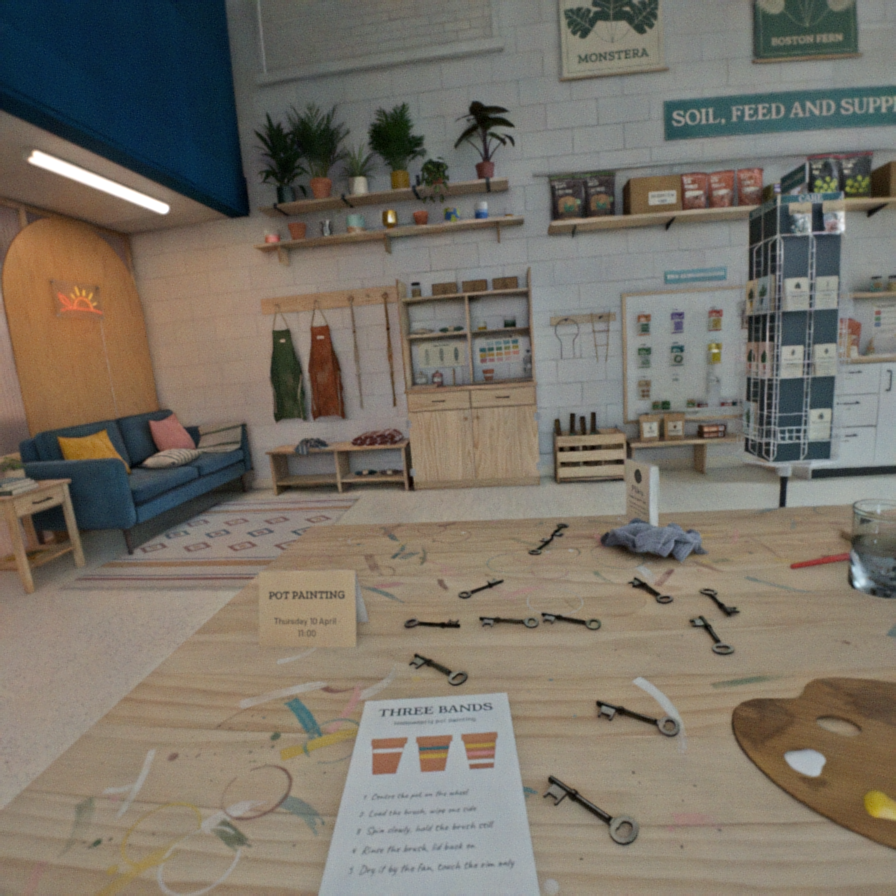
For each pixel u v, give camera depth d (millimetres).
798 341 2030
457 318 4306
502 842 354
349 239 4180
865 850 318
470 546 934
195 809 398
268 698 538
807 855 321
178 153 3319
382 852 352
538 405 4379
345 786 414
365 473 4473
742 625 605
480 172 3868
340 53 3968
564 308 4197
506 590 750
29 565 2728
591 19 3718
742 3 3604
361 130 4083
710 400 4192
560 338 4249
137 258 4494
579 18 3722
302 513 3882
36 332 3431
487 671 560
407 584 795
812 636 567
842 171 3649
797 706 455
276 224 4307
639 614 652
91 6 2568
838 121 3682
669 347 4144
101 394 4012
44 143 2600
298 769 437
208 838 371
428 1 3824
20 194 3251
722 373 4139
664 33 3707
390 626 672
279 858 353
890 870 302
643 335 4127
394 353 4421
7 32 2064
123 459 3817
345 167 4017
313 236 4295
